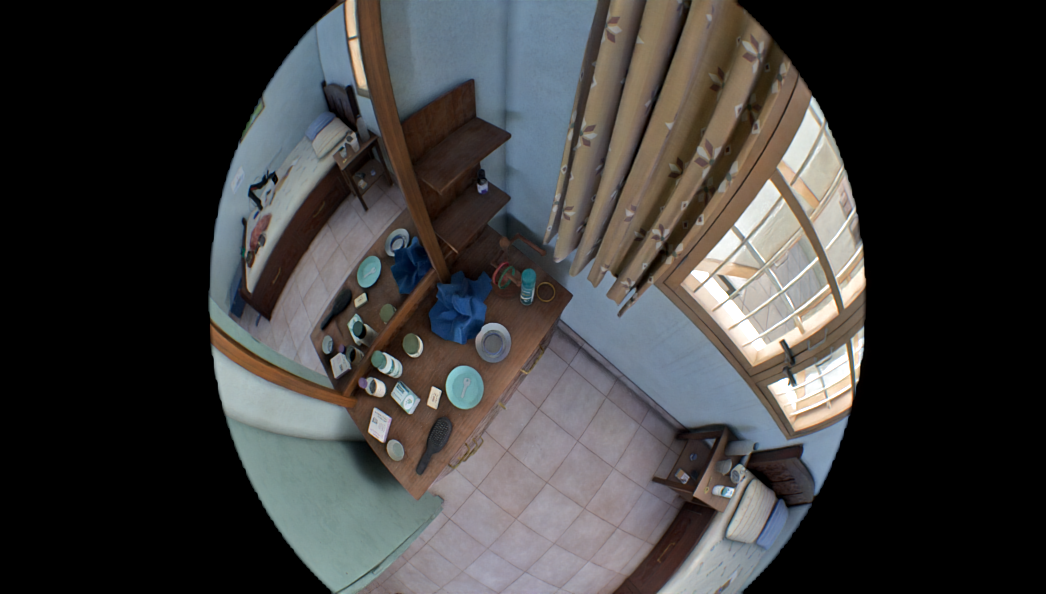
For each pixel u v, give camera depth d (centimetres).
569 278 126.8
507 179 104.5
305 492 36.1
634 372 146.7
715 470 95.5
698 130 37.9
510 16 44.3
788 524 54.7
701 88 30.6
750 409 83.9
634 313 108.7
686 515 120.5
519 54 54.9
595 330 145.2
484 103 66.0
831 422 31.6
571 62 49.3
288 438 46.3
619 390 164.5
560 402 160.0
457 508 130.5
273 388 39.2
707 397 106.8
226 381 15.1
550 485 141.4
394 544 57.1
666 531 126.1
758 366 68.3
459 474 139.2
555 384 163.5
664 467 146.7
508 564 117.5
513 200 112.7
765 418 77.1
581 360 169.7
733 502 90.5
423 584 98.8
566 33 42.6
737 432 102.9
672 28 21.5
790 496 71.1
